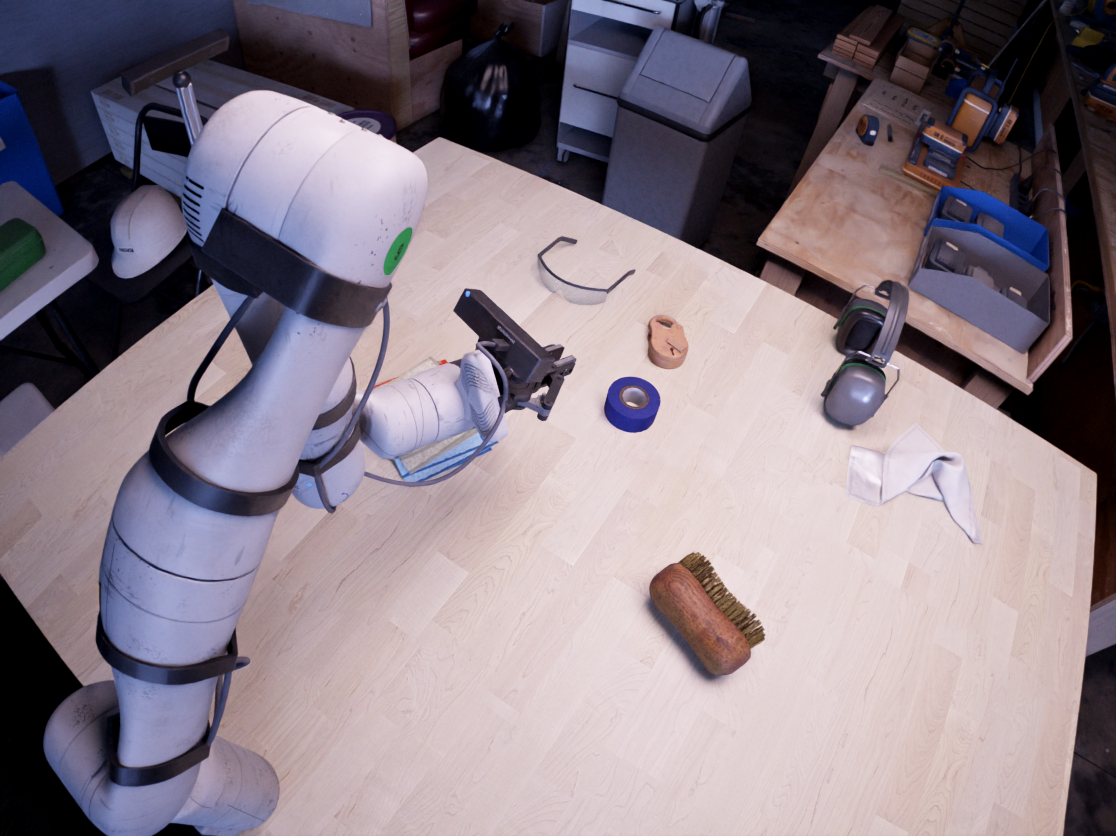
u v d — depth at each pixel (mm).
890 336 877
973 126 1670
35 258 1181
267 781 592
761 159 3047
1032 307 1219
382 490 865
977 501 927
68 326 1345
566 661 746
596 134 2809
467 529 841
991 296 1132
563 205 1290
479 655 742
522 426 948
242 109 256
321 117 269
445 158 1370
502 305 1097
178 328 1015
